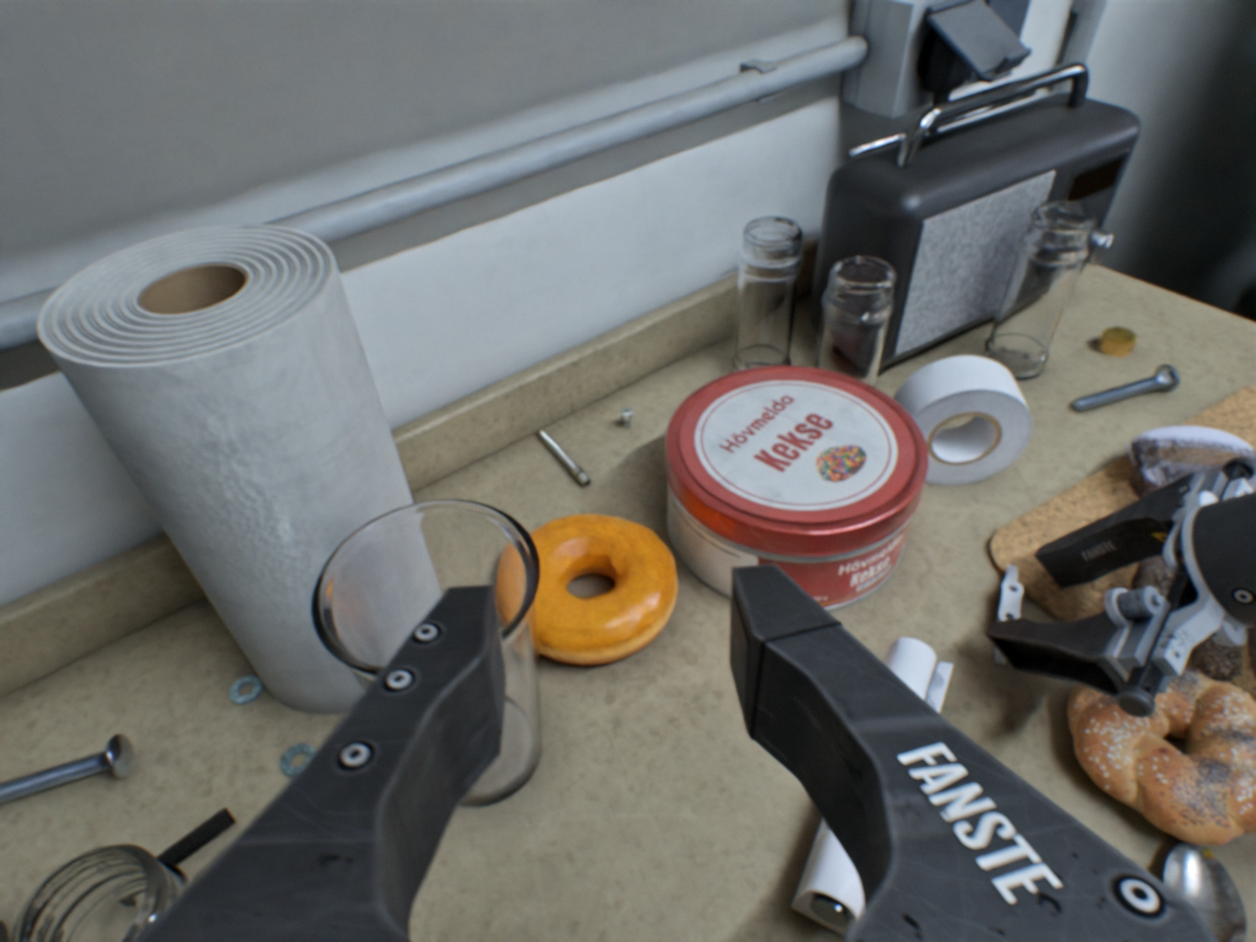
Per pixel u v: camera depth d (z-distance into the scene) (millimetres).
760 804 390
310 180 422
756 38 556
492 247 513
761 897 360
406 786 121
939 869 101
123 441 309
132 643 478
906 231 536
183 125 375
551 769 408
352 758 120
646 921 354
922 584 484
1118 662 342
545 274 550
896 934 95
